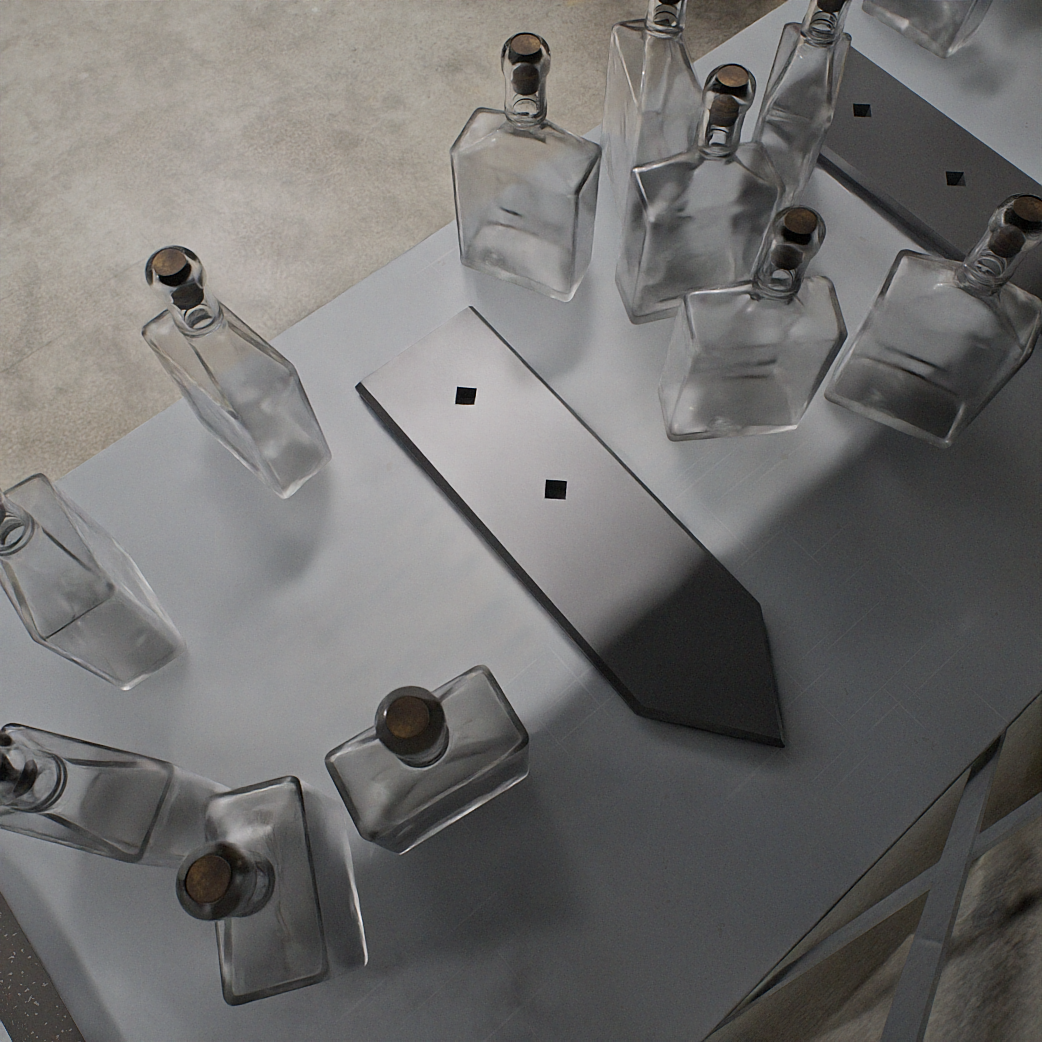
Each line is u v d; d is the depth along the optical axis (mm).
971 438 527
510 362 537
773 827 443
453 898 432
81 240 1485
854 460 522
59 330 1415
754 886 433
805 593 491
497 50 1647
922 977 293
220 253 1471
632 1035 409
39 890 436
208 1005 416
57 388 1372
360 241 1477
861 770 453
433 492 517
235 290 1441
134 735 465
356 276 1449
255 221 1496
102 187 1529
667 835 442
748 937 424
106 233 1490
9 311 1430
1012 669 473
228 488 520
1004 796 518
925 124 608
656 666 463
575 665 476
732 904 430
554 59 1636
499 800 450
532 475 507
